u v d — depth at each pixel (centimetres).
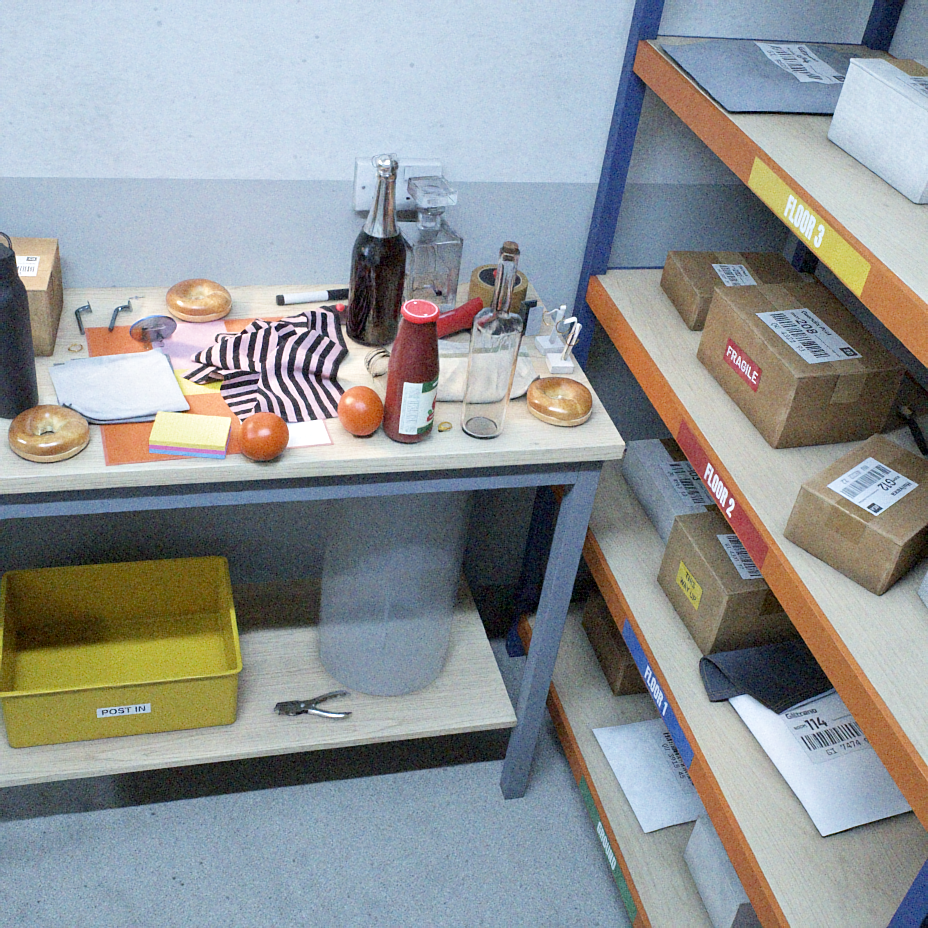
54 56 181.4
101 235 200.4
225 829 227.3
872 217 143.6
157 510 238.1
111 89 186.4
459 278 222.8
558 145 211.2
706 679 194.7
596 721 241.8
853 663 142.6
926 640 147.3
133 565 229.0
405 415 176.3
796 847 171.6
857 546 152.0
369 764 243.6
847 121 158.7
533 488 259.5
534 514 249.8
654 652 199.7
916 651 145.5
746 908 199.3
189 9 182.1
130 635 233.9
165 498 174.2
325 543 254.3
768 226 232.9
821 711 189.2
